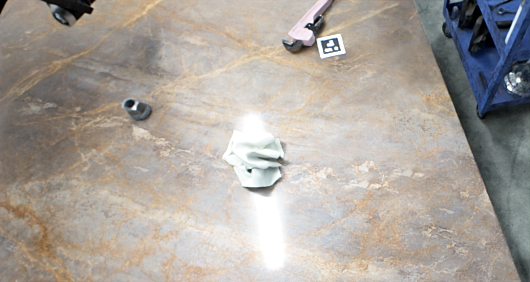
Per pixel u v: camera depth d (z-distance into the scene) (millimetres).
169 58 736
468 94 1727
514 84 1533
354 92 716
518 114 1694
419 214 632
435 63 744
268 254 604
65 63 726
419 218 630
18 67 721
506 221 1515
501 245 616
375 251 609
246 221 623
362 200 640
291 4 791
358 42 759
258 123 689
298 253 606
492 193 1556
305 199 638
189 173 651
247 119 691
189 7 782
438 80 730
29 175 645
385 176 656
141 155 662
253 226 620
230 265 597
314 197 640
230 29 764
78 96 701
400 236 619
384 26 775
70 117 685
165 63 731
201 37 756
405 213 633
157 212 626
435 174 659
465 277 597
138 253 601
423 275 597
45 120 682
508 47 1137
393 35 767
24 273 588
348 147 675
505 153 1623
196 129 682
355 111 701
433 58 748
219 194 639
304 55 745
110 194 635
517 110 1702
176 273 591
